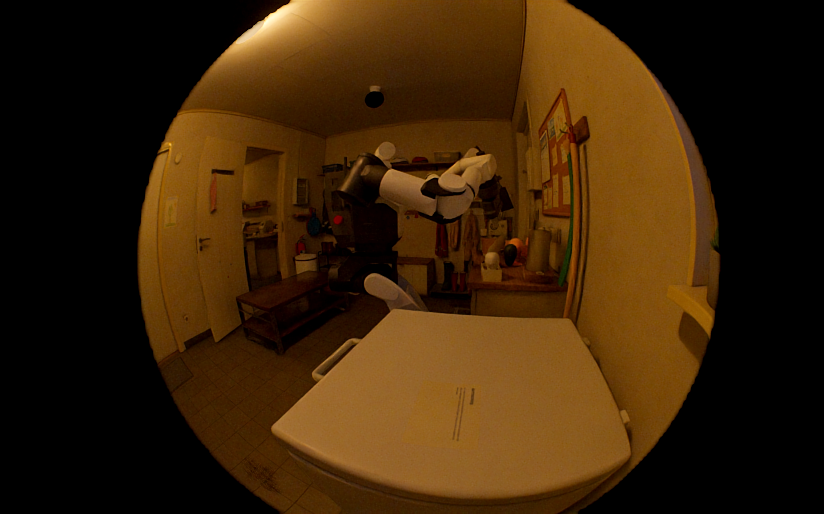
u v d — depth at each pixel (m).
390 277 0.989
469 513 0.178
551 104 0.961
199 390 0.881
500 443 0.249
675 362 0.177
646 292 0.340
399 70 1.803
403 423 0.298
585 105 0.558
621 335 0.426
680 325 0.194
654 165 0.274
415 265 3.308
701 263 0.155
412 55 1.533
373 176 0.688
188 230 1.447
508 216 3.301
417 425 0.295
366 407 0.327
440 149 3.338
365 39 1.199
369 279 0.944
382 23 1.006
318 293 2.943
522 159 2.593
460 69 1.780
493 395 0.356
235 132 1.833
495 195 0.892
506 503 0.159
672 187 0.223
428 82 2.087
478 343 0.534
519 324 0.617
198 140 1.269
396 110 2.881
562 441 0.223
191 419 0.467
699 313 0.106
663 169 0.242
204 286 1.546
